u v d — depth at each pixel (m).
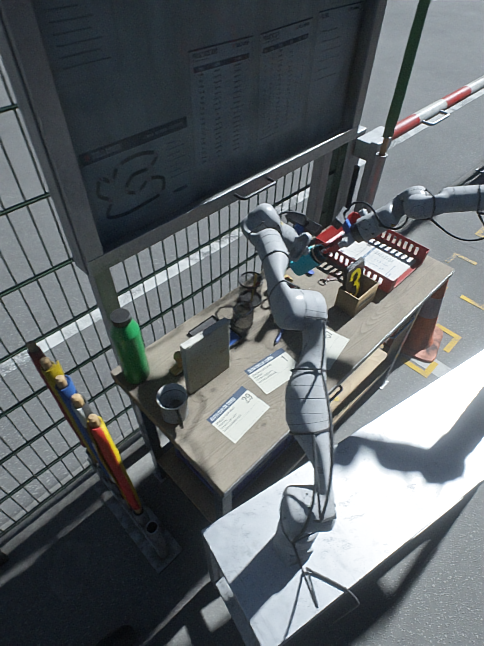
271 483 1.617
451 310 2.525
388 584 1.571
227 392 1.210
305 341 0.946
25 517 1.644
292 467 1.688
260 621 0.978
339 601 1.533
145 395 1.200
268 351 1.312
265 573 1.043
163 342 1.331
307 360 0.906
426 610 1.518
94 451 1.283
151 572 1.587
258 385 1.227
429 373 2.212
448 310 2.524
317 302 0.907
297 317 0.887
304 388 0.871
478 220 3.155
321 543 1.090
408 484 1.196
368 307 1.445
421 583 1.574
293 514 0.829
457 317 2.487
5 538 1.660
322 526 0.833
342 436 1.968
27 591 1.542
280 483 1.193
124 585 1.558
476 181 3.534
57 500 1.759
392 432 1.303
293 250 1.229
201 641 1.450
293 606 0.998
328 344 1.333
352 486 1.190
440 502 1.163
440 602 1.535
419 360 2.270
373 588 1.562
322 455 0.856
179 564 1.606
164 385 1.123
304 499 0.841
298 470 1.219
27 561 1.607
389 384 2.165
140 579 1.572
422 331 2.227
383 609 1.518
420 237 3.005
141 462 1.873
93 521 1.706
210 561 1.237
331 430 0.728
